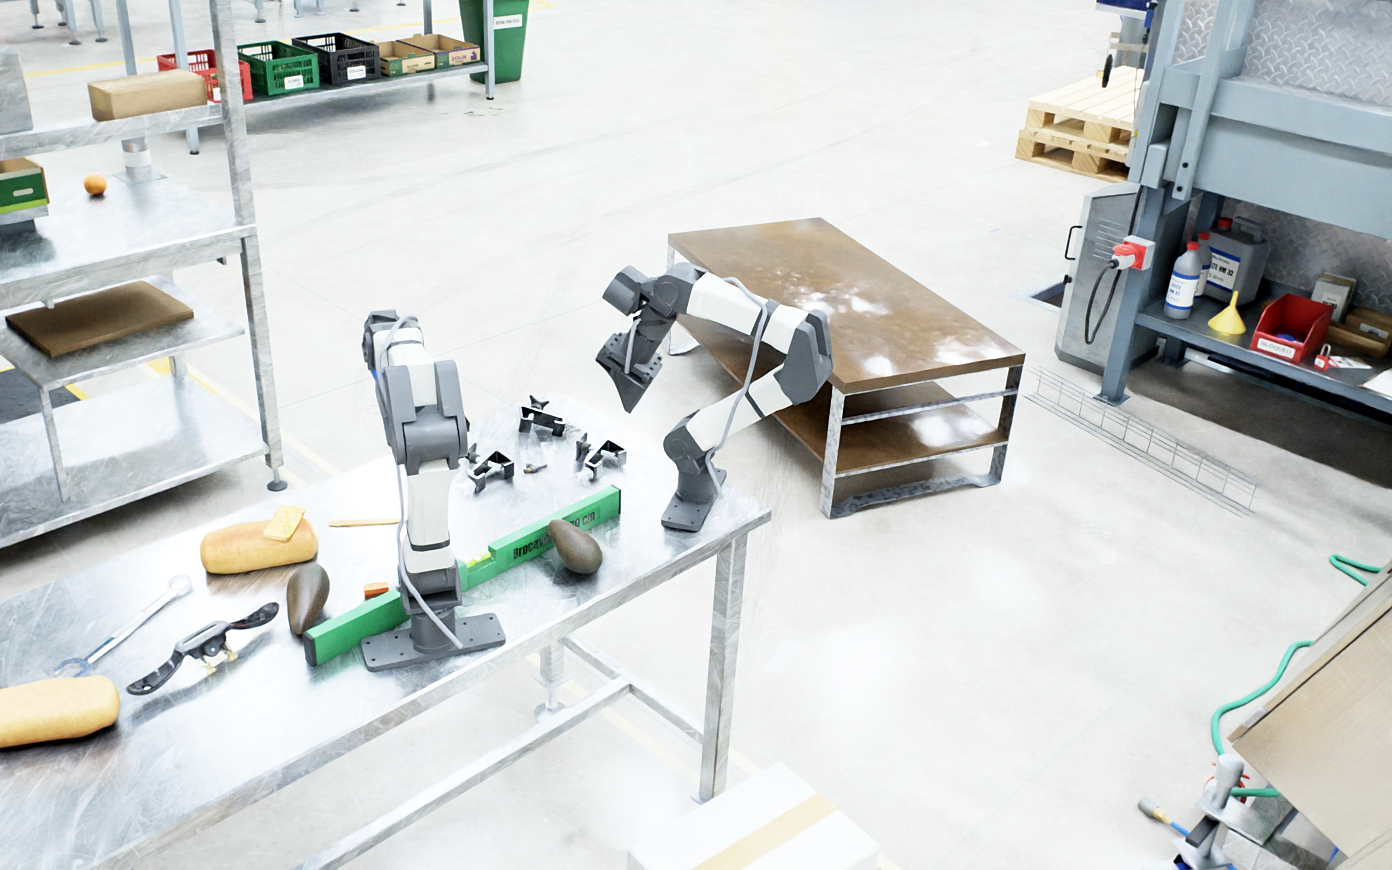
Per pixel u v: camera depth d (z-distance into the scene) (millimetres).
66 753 1641
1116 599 3420
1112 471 4022
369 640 1855
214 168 6190
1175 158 4007
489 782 2726
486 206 5900
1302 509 3875
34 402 4061
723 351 4274
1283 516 3834
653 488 2284
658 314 2093
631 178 6363
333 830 2589
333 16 9327
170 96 3113
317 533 2037
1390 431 4352
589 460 2303
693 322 4470
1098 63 9173
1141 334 4627
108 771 1618
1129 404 4438
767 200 6166
